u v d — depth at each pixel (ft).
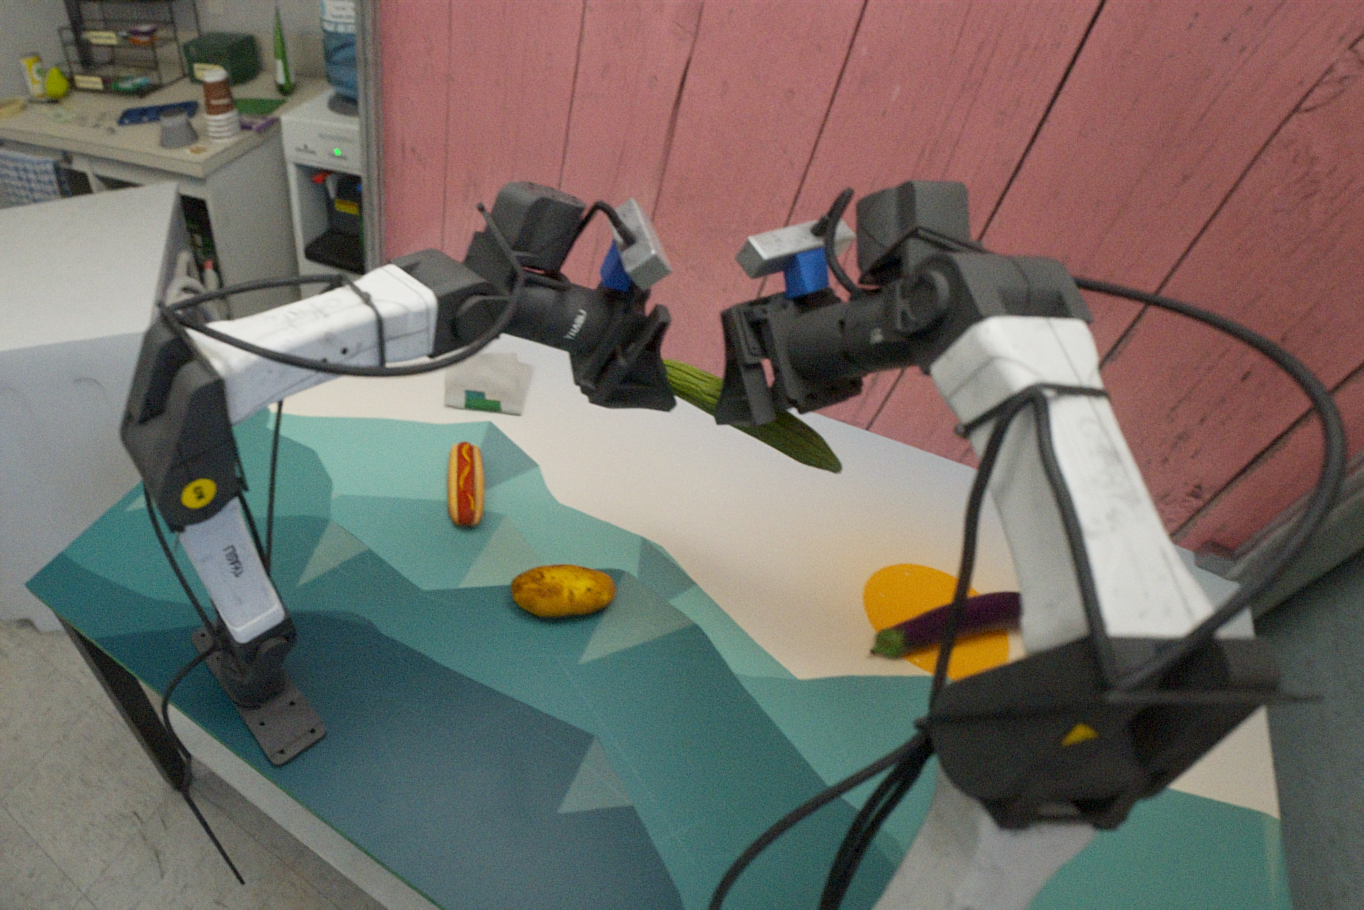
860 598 2.518
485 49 3.116
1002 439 1.058
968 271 1.157
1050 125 1.999
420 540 3.002
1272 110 1.600
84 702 5.489
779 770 2.158
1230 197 1.770
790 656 2.412
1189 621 0.844
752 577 2.651
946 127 2.208
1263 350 0.878
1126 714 0.857
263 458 3.475
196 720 2.577
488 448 3.317
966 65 2.061
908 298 1.284
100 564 3.151
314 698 2.574
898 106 2.267
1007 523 1.092
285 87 5.818
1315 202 1.640
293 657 2.702
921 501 2.767
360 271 5.512
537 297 1.844
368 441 3.457
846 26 2.222
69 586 3.088
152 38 6.208
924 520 2.702
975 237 2.347
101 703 5.465
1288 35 1.501
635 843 2.086
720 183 2.844
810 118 2.478
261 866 4.496
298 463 3.418
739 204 2.847
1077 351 1.054
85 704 5.476
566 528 2.939
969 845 1.118
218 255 5.762
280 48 5.591
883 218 1.422
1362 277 1.655
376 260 4.253
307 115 4.982
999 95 2.048
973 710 1.066
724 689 2.371
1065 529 0.911
